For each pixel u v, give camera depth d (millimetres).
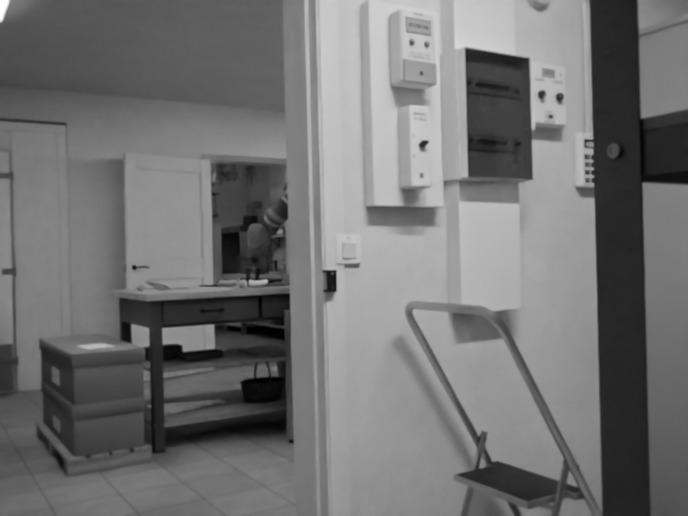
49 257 6229
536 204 2401
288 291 4423
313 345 1997
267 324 9548
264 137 7317
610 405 457
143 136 6670
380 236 2068
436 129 2124
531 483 1979
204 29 4721
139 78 5941
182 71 5755
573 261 2492
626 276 444
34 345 6156
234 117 7148
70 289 6318
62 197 6292
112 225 6511
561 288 2458
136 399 3825
